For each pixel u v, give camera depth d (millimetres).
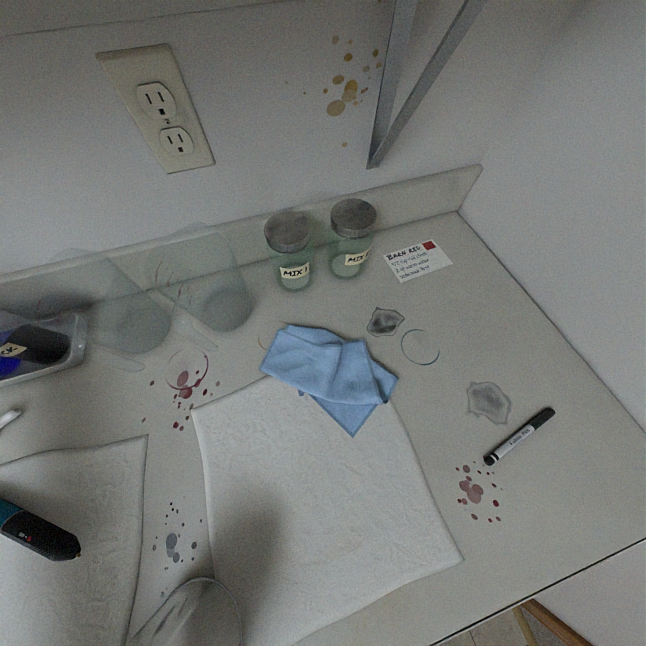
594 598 504
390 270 480
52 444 350
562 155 350
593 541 292
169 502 317
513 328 419
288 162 358
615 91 287
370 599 272
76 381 391
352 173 407
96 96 242
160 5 196
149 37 220
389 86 294
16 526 286
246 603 273
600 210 328
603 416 354
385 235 522
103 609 273
